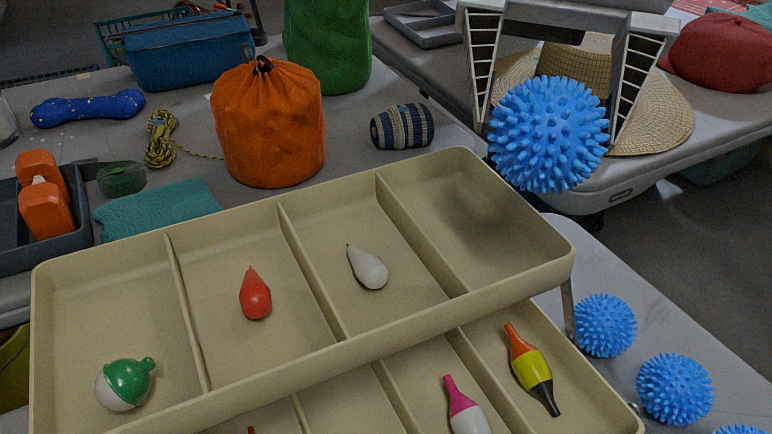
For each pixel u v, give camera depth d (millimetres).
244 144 739
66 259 372
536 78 303
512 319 467
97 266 385
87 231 691
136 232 685
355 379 424
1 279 668
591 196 817
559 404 407
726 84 1005
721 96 1001
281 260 410
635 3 310
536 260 407
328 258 411
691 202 1950
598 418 396
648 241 1798
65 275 378
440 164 472
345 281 393
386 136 855
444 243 422
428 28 1249
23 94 1031
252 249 419
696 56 1019
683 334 596
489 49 317
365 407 406
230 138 743
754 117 943
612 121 302
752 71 982
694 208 1924
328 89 998
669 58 1085
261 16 3358
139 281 395
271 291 386
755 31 1000
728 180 2047
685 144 881
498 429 392
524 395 412
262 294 356
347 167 841
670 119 927
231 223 413
